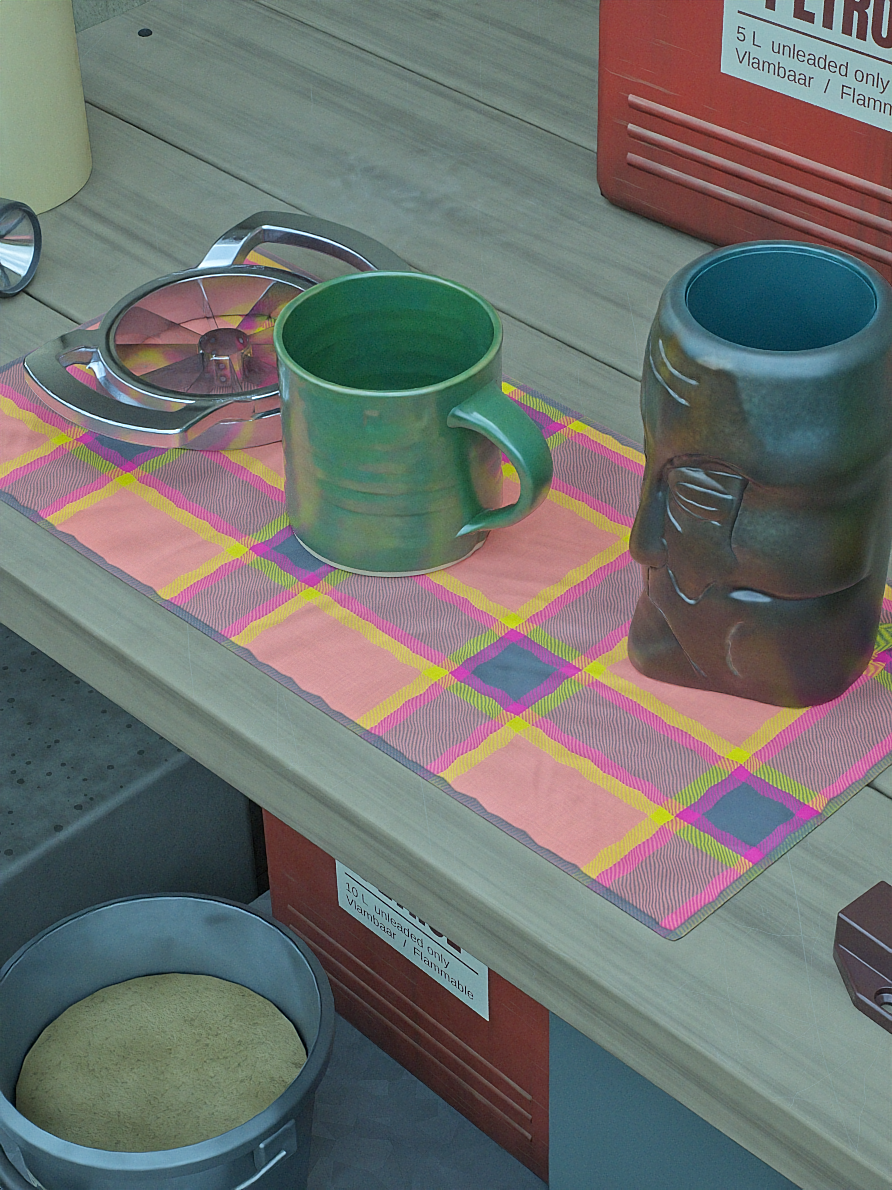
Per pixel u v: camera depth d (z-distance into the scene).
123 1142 1.486
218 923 1.563
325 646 0.954
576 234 1.184
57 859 1.789
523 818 0.879
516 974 0.859
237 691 0.937
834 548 0.869
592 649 0.948
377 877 0.897
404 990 1.627
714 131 1.124
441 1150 1.640
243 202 1.215
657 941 0.834
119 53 1.339
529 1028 1.525
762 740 0.908
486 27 1.352
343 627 0.962
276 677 0.941
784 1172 0.797
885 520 0.885
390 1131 1.653
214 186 1.227
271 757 0.912
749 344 0.906
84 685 1.902
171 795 1.853
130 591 0.984
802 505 0.857
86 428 1.027
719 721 0.916
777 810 0.879
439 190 1.219
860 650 0.918
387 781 0.897
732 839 0.869
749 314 0.898
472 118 1.274
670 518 0.888
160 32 1.357
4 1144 1.652
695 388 0.844
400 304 1.001
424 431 0.941
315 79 1.311
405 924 1.582
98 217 1.207
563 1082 0.929
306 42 1.344
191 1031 1.553
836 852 0.864
